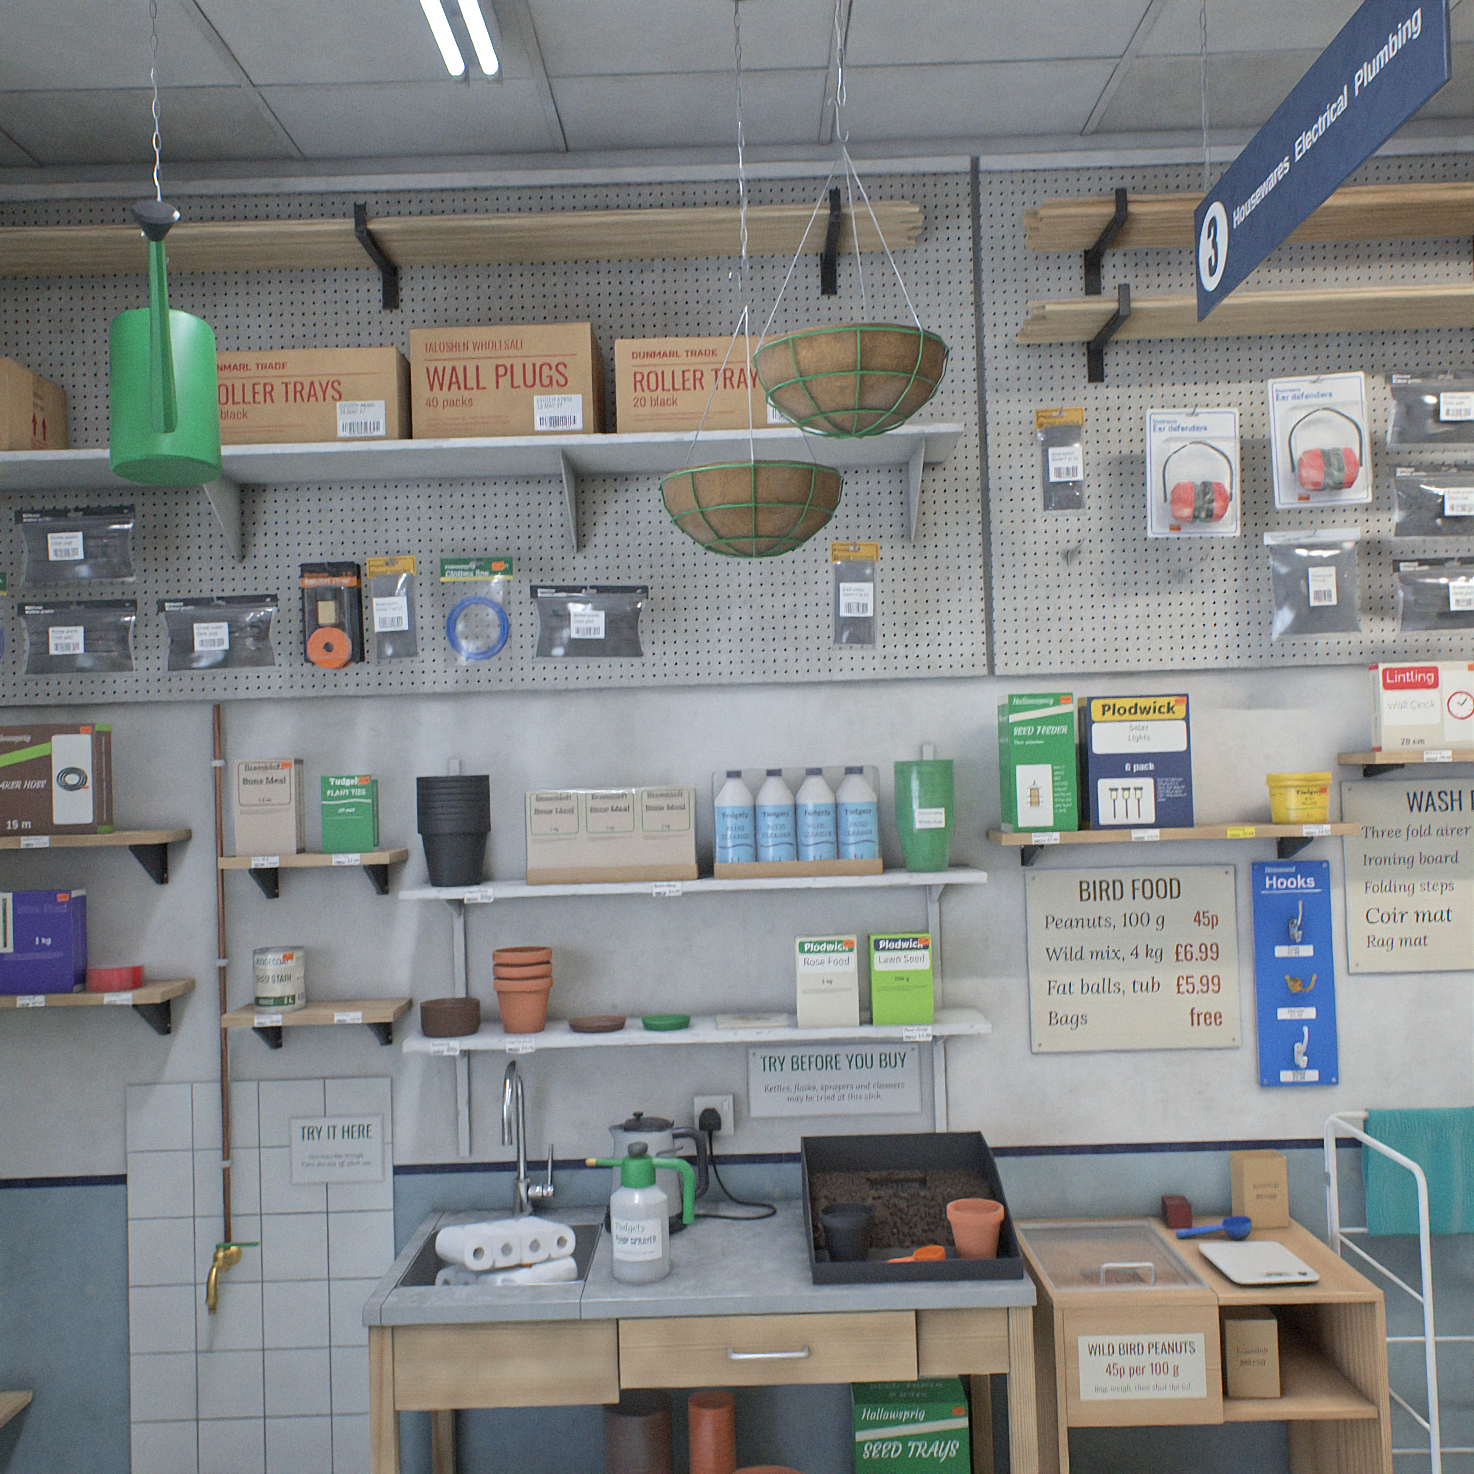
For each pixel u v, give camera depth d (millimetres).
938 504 3322
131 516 3156
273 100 3070
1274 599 3314
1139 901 3312
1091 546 3318
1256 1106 3310
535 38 2838
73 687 3323
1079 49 2962
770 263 3335
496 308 3336
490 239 3178
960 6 2780
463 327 3062
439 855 3152
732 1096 3313
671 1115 3316
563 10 2749
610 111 3164
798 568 3320
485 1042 3092
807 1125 3314
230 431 3051
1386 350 3324
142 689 3322
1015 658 3314
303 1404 3298
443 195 3342
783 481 2542
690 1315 2712
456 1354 2736
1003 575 3318
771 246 3267
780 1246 2982
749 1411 3301
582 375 3054
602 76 3001
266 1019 3145
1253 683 3330
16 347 3340
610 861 3138
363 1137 3307
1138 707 3154
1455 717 3141
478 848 3180
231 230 3090
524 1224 3046
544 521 3325
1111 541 3318
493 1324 2737
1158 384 3325
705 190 3340
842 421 2198
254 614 3141
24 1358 3311
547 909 3327
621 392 3048
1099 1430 3296
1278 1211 3204
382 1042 3285
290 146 3283
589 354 3055
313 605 3195
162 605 3142
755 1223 3138
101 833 3177
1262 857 3321
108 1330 3312
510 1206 3313
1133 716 3154
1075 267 3332
